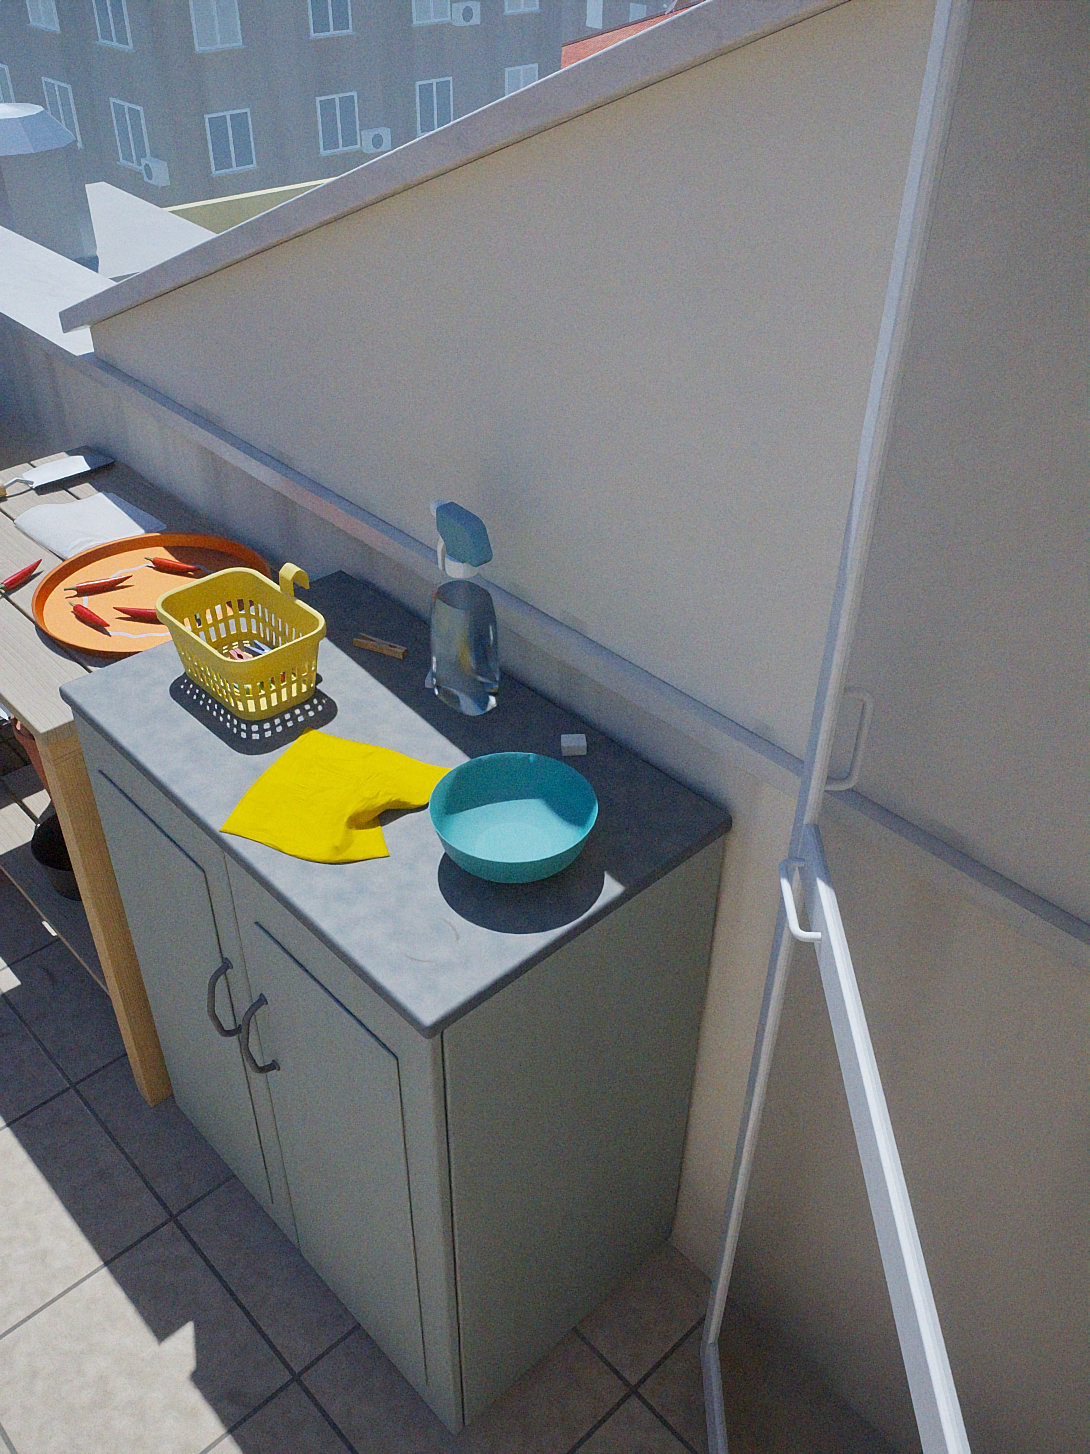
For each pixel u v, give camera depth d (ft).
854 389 3.395
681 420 3.910
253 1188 6.107
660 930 4.473
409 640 5.288
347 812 4.272
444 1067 3.885
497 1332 5.099
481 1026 3.905
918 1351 2.454
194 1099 6.195
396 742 4.725
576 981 4.206
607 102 3.592
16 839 7.463
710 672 4.289
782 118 3.218
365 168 4.378
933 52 2.499
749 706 4.215
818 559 3.732
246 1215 6.303
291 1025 4.578
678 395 3.876
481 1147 4.270
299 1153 5.200
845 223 3.209
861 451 3.033
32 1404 5.549
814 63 3.090
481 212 4.190
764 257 3.434
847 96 3.062
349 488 5.538
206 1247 6.161
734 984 4.919
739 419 3.735
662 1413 5.557
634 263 3.788
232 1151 6.056
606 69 3.435
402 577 5.503
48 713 5.282
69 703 4.963
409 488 5.188
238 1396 5.591
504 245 4.174
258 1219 6.286
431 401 4.829
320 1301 5.949
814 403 3.511
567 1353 5.766
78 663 5.640
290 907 4.062
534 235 4.051
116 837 5.282
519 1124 4.391
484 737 4.756
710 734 4.310
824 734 3.445
